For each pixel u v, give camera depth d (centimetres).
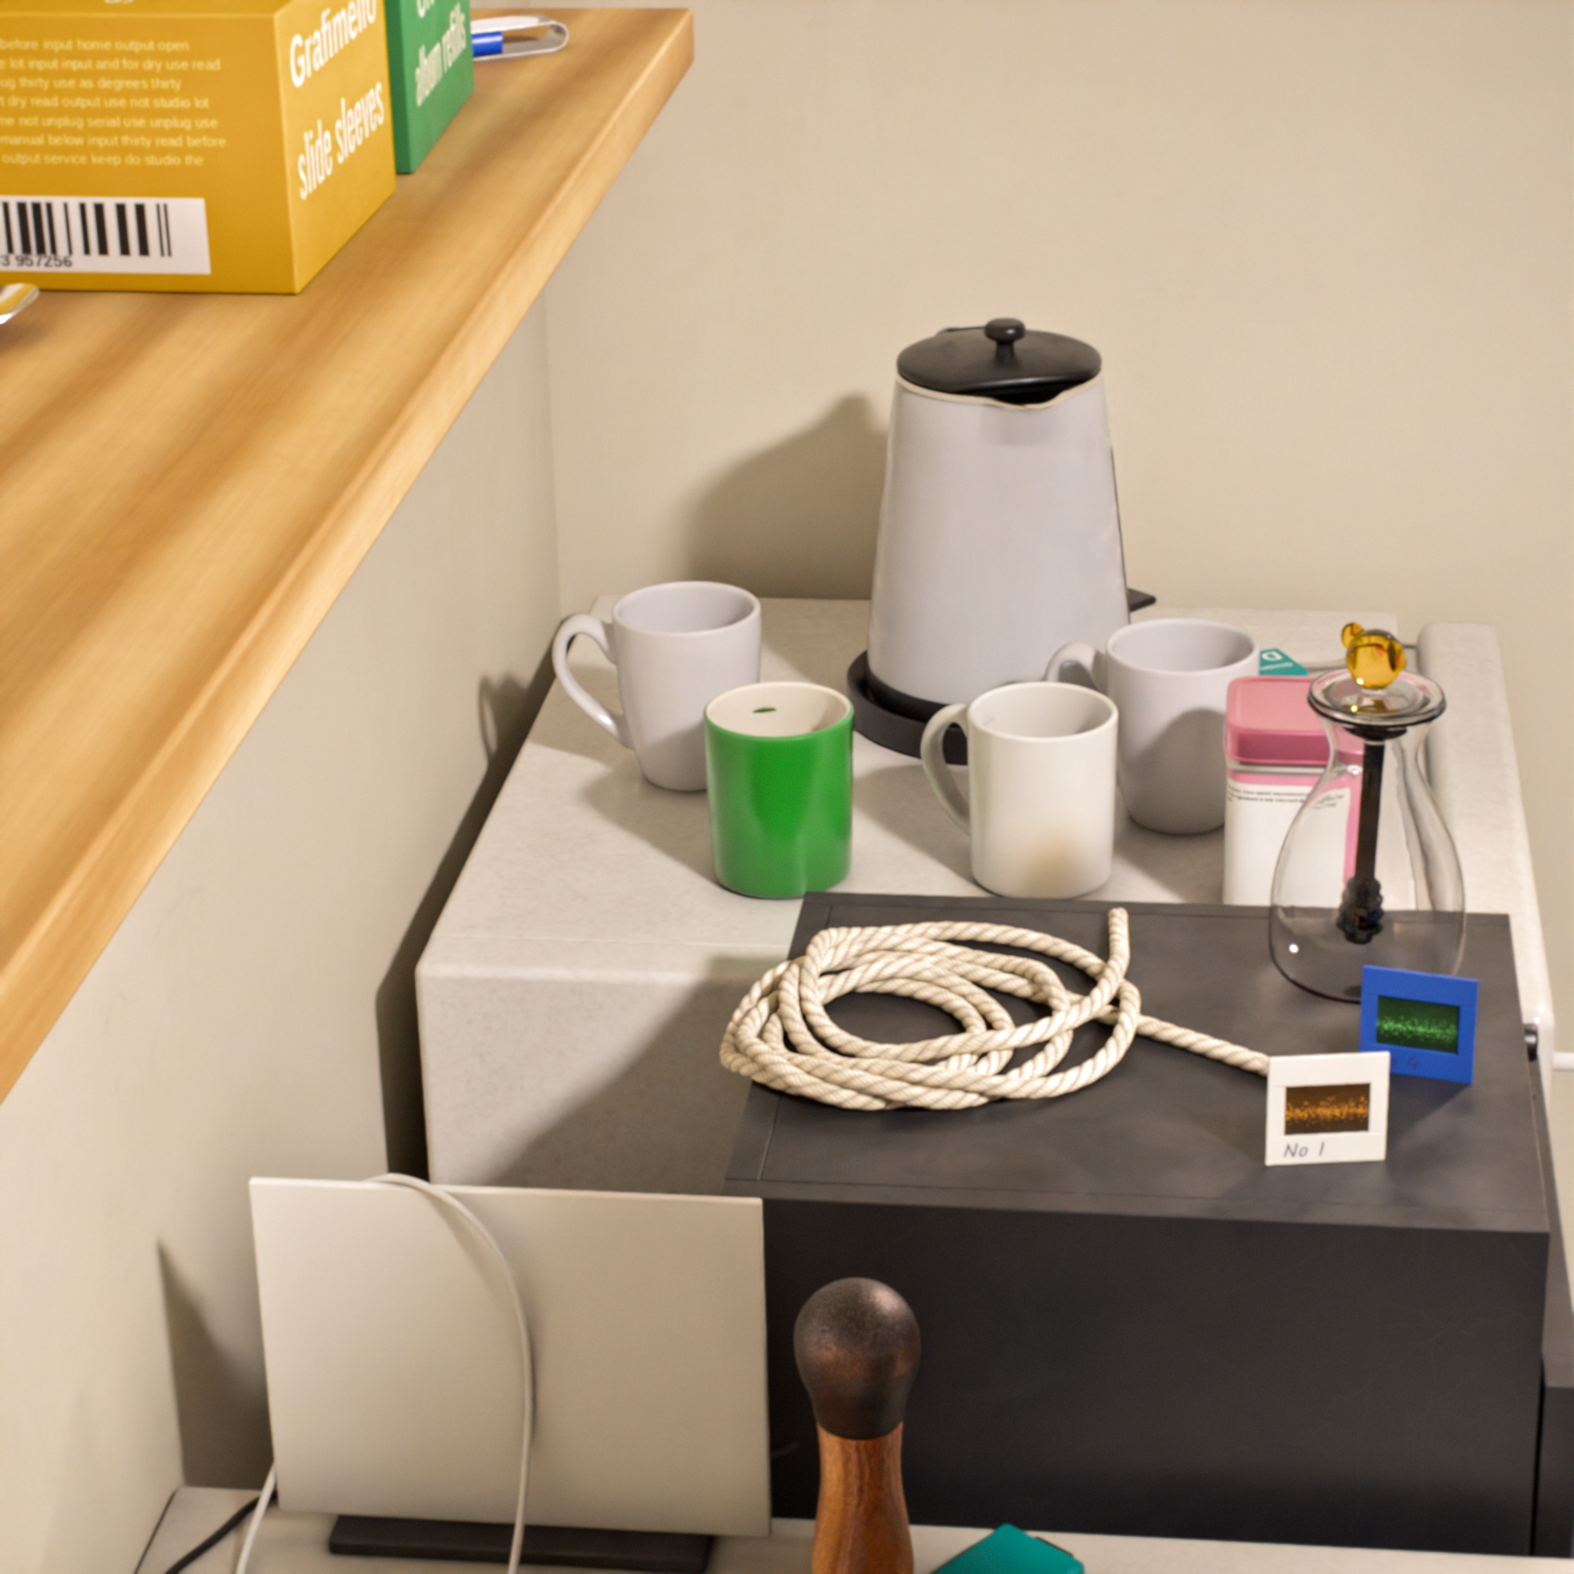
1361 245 227.8
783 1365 156.2
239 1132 168.8
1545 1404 152.6
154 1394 156.5
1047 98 226.6
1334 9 222.3
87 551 79.9
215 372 91.8
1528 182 225.0
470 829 217.5
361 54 103.4
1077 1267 152.6
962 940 174.8
